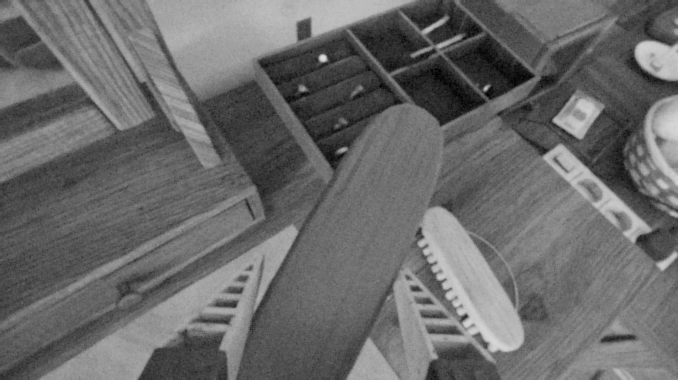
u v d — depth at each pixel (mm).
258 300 339
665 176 501
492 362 111
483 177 429
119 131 322
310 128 307
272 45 471
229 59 446
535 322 354
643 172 538
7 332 254
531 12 491
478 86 369
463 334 123
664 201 526
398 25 391
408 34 383
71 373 299
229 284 138
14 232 273
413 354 128
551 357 340
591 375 1136
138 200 293
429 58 351
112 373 302
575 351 344
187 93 297
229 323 123
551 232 402
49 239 272
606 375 1130
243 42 439
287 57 347
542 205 418
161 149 317
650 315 470
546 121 613
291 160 416
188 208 294
